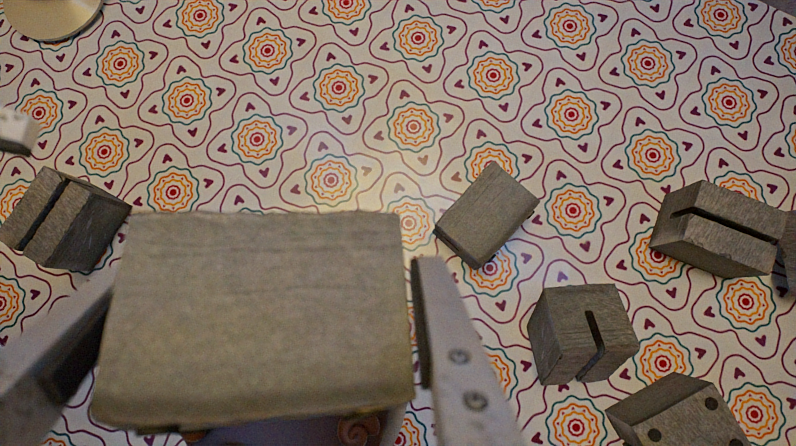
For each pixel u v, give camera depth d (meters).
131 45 0.376
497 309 0.328
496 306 0.328
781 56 0.357
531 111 0.355
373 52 0.368
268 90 0.365
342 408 0.084
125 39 0.377
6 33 0.382
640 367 0.318
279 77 0.366
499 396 0.061
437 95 0.360
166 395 0.079
